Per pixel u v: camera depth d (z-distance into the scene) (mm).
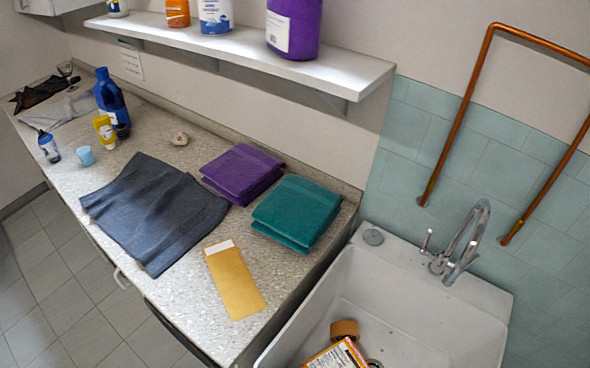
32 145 1143
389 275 887
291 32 582
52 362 1188
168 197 927
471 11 506
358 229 961
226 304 697
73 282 1572
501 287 799
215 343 624
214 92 1122
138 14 1040
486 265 797
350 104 809
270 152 1094
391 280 893
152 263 760
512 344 882
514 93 539
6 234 1753
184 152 1144
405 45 632
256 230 877
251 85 989
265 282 755
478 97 594
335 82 553
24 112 1378
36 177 2010
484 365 681
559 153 527
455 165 708
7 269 1545
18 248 1683
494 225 719
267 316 685
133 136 1214
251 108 1050
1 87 1523
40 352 1210
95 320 1419
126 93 1526
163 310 672
